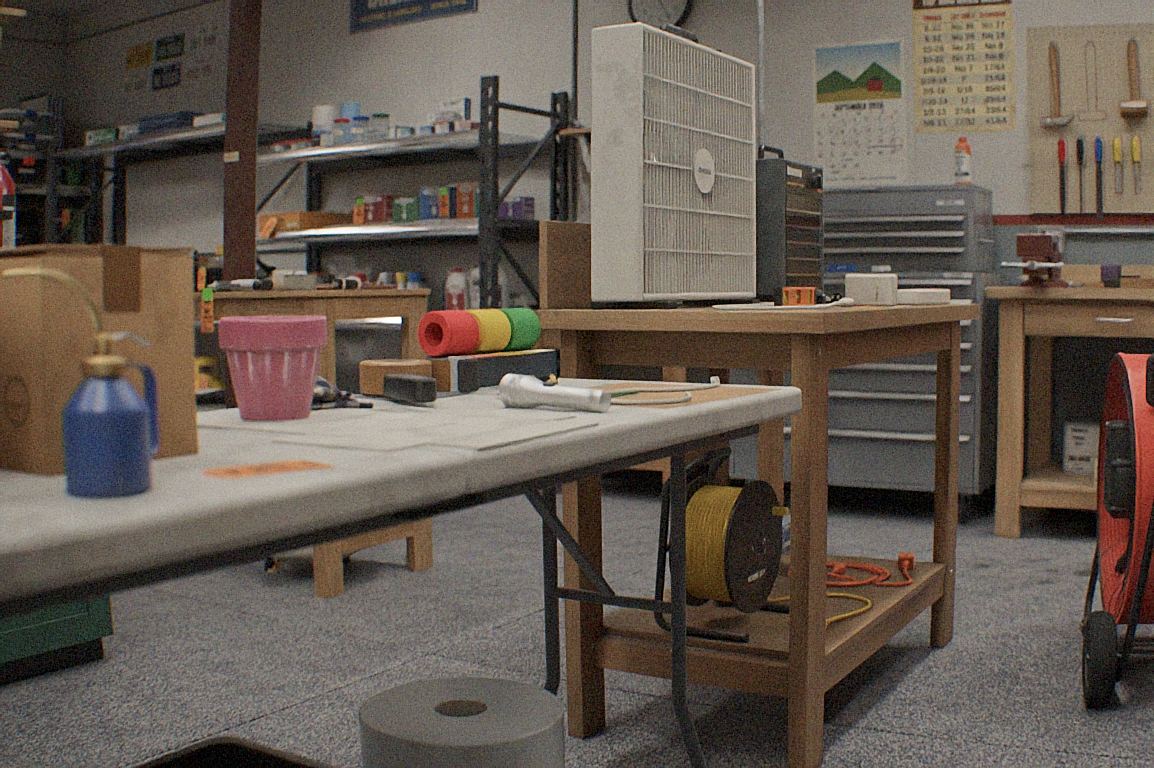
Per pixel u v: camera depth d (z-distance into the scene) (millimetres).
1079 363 4816
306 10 6633
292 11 6686
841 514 4890
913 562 2957
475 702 1752
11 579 749
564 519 2406
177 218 7218
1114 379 2872
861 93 5176
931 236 4706
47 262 1003
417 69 6268
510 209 5700
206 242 7093
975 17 4925
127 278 1095
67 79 7785
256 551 1031
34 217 7187
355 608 3399
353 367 6565
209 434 1355
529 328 2188
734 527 2378
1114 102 4662
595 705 2458
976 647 3022
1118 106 4656
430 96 6234
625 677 2830
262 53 6810
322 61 6584
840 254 4881
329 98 6567
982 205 4753
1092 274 4750
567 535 1910
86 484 909
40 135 7044
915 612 2800
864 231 5049
